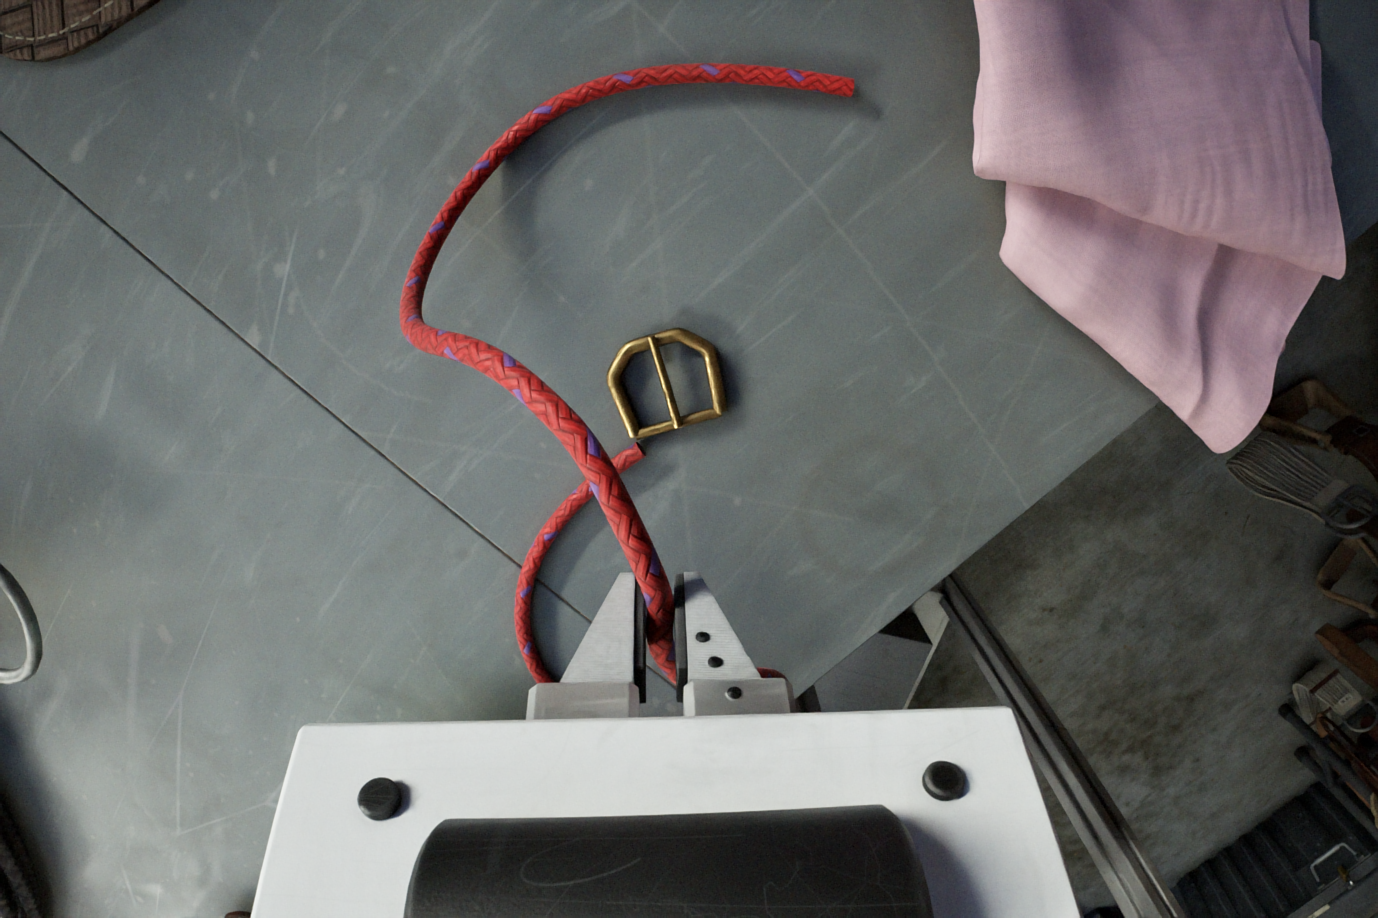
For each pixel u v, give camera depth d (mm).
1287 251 186
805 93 169
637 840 78
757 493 238
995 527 255
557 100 158
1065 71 149
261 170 156
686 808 95
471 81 155
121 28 120
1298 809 1887
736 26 156
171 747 263
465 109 159
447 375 202
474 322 195
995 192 189
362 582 236
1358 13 151
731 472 233
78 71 123
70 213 146
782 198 186
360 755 94
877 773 102
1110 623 1465
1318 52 160
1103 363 224
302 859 83
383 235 175
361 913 80
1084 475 1265
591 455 121
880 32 160
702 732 103
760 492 238
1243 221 178
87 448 189
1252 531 1373
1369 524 898
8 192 135
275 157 155
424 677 261
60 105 127
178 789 276
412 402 205
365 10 137
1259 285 208
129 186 147
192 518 211
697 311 202
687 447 226
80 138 134
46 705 241
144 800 277
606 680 126
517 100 160
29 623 180
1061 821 1807
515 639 258
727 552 249
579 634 260
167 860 300
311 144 156
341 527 224
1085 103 155
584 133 169
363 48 143
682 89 165
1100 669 1533
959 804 100
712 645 134
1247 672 1602
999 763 106
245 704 257
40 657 188
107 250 156
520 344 201
